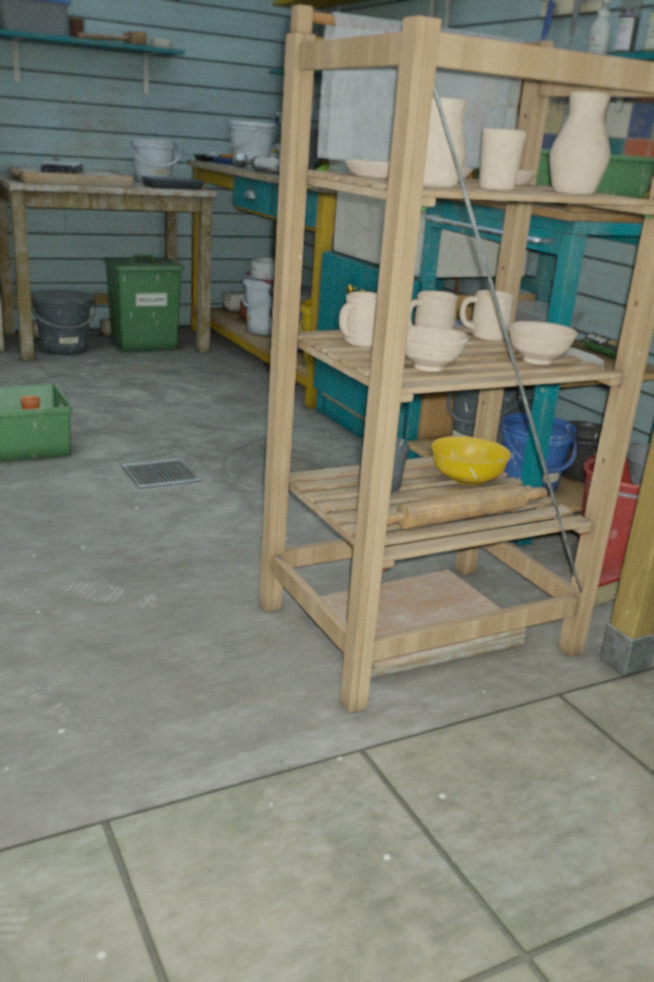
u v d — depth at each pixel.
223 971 1.168
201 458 2.937
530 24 2.982
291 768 1.549
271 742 1.608
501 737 1.670
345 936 1.232
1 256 4.188
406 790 1.516
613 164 2.219
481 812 1.479
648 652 1.901
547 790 1.541
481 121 3.270
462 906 1.295
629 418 1.750
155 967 1.171
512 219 1.952
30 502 2.512
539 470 2.393
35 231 4.274
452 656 1.902
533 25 2.970
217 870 1.325
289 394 1.849
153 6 4.138
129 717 1.646
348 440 3.217
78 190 3.726
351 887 1.313
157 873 1.311
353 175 1.673
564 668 1.907
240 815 1.433
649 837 1.453
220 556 2.283
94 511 2.486
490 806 1.494
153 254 4.574
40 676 1.745
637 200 1.566
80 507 2.504
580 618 1.917
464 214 2.518
